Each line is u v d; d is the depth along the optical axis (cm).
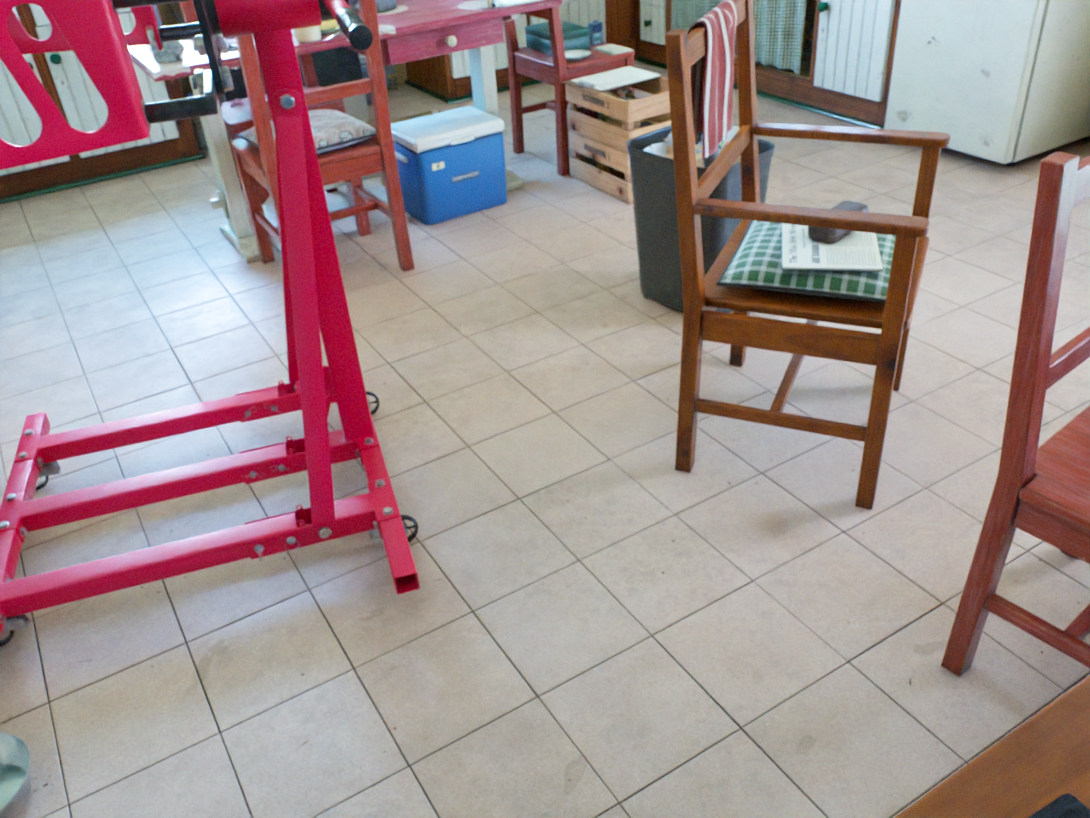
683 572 195.8
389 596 195.6
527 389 260.1
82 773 164.1
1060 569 189.5
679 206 187.8
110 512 211.6
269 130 284.0
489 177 367.9
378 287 320.9
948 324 274.5
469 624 187.5
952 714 162.4
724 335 200.7
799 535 203.0
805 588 189.7
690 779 155.2
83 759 166.5
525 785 156.3
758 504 212.5
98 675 182.7
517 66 406.5
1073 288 287.8
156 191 419.2
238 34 170.3
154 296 326.7
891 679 169.5
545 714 168.0
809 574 192.9
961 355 259.7
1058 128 375.0
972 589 158.2
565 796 154.1
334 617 191.6
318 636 187.5
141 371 282.7
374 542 210.2
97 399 270.6
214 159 339.5
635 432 239.2
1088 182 126.6
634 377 261.4
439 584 197.6
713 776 155.4
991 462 219.6
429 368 272.9
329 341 207.1
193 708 174.4
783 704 166.5
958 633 164.6
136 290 331.8
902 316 181.2
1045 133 371.9
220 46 185.5
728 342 201.2
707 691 170.0
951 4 363.1
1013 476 143.2
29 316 319.8
